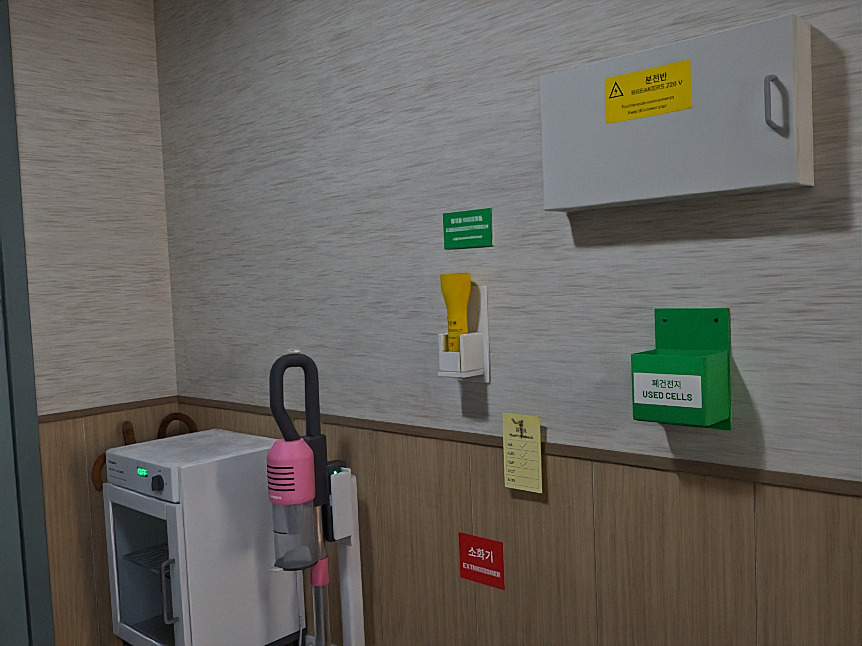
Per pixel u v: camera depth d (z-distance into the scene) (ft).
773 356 4.090
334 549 6.638
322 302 6.521
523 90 5.024
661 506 4.574
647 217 4.511
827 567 3.975
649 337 4.557
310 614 6.931
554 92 4.585
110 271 7.695
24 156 7.109
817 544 4.000
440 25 5.450
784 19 3.703
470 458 5.540
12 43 7.026
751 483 4.208
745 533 4.249
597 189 4.441
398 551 6.108
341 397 6.444
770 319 4.086
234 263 7.343
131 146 7.842
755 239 4.109
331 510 5.929
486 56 5.202
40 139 7.209
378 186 5.977
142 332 7.938
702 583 4.436
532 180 5.027
